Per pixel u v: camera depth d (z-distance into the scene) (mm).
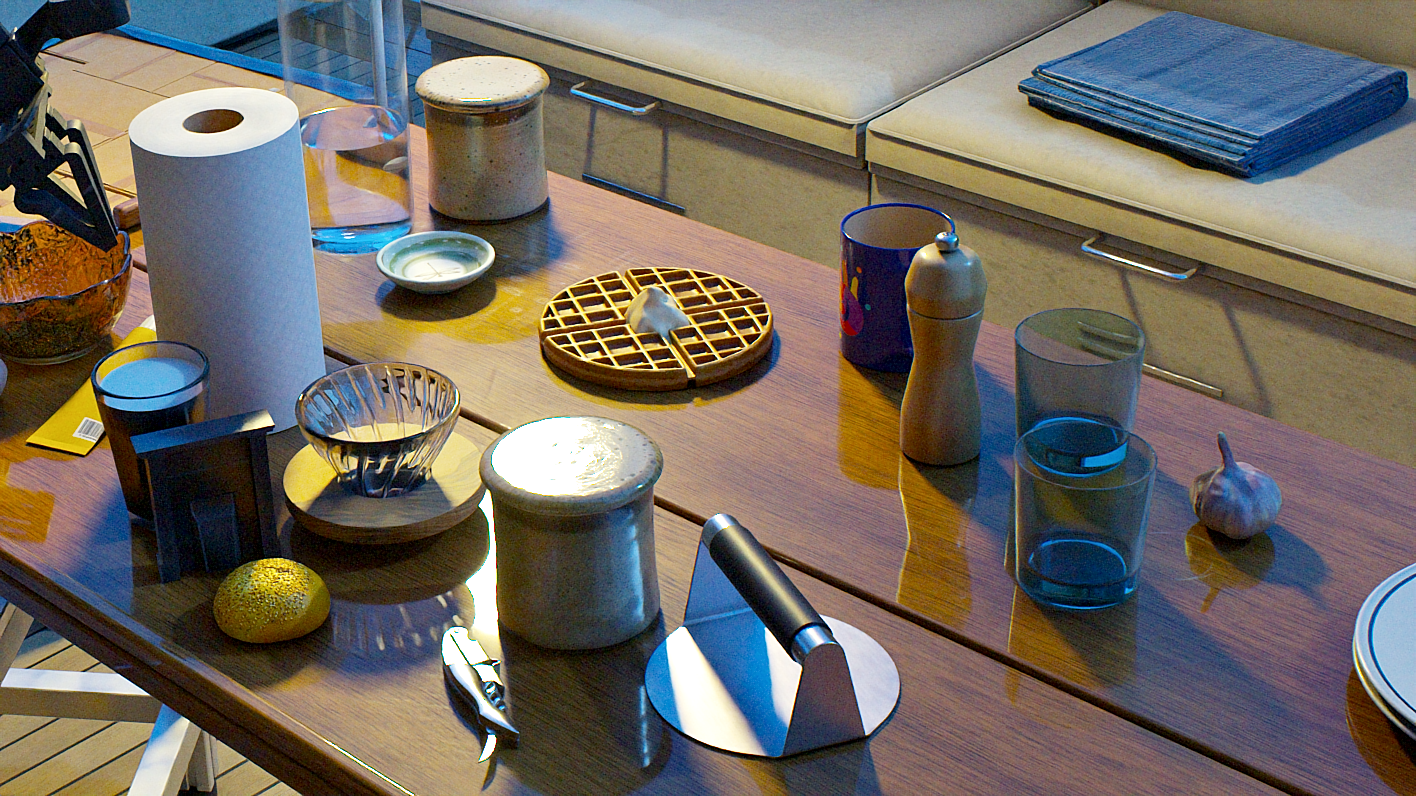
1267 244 2514
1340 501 1598
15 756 2737
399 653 1587
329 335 1983
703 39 3132
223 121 1833
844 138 2931
